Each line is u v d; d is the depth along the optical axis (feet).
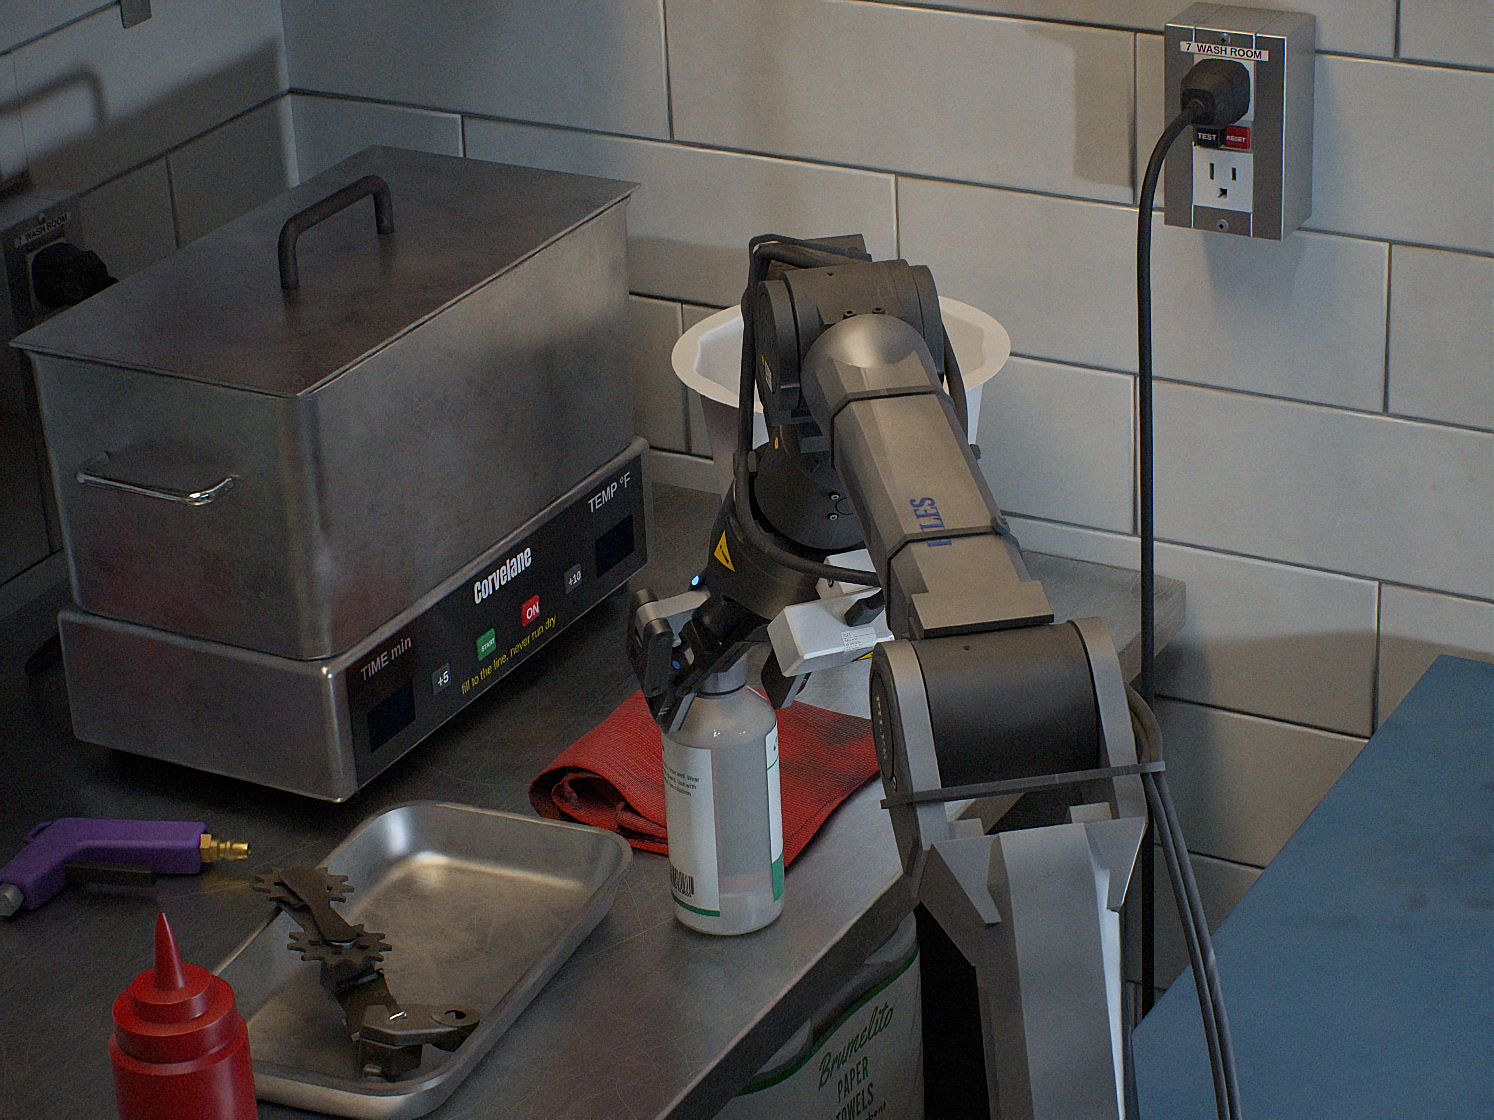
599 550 6.857
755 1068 5.672
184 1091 4.681
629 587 7.066
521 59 7.295
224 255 6.500
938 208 6.955
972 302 7.002
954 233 6.959
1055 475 7.067
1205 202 6.498
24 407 6.832
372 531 6.180
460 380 6.336
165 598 6.252
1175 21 6.410
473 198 6.714
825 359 4.869
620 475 6.882
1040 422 7.035
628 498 6.924
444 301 6.244
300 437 5.966
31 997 5.804
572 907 5.972
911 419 4.713
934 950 7.493
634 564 6.990
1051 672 4.229
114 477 6.071
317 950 5.593
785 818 6.163
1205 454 6.882
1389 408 6.652
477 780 6.388
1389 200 6.487
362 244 6.519
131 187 7.203
